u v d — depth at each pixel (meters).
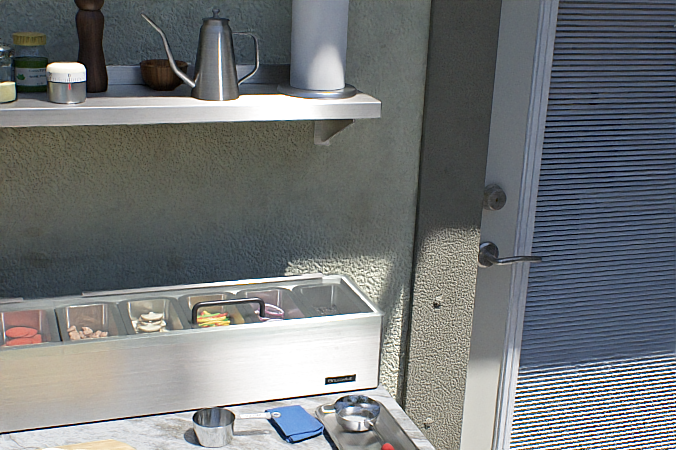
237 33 1.709
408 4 1.949
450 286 2.156
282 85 1.804
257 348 1.732
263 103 1.696
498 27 2.007
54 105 1.595
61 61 1.630
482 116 2.056
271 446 1.630
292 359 1.762
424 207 2.076
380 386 1.855
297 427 1.670
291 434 1.647
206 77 1.686
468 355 2.229
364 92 1.974
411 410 2.222
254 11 1.852
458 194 2.093
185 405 1.719
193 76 1.712
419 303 2.143
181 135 1.877
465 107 2.037
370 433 1.683
